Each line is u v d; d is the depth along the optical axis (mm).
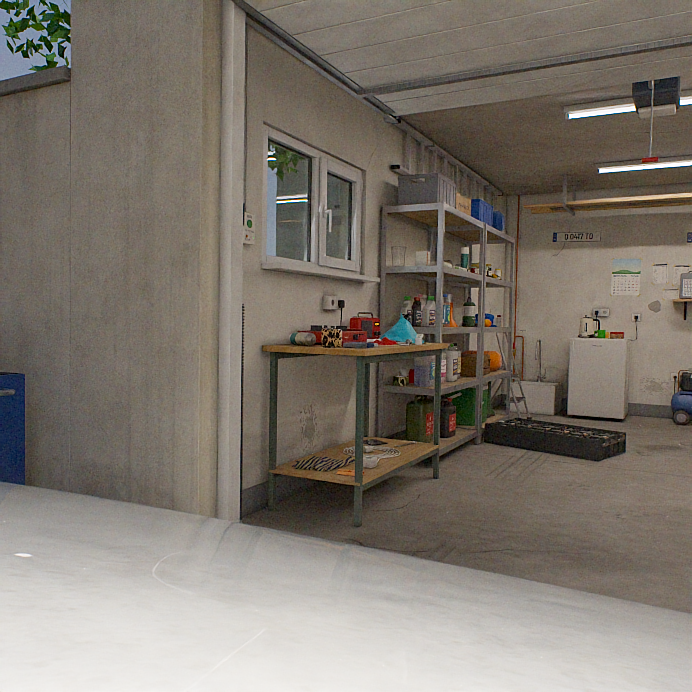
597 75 2843
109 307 2428
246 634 163
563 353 7434
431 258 5426
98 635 143
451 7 2251
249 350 3246
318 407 3882
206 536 361
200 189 2211
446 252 5834
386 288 4698
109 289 2426
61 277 2546
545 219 7485
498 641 201
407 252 5025
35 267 2616
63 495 530
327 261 3921
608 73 2818
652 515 3408
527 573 2589
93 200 2452
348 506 3469
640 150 5577
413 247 5130
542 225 7502
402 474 4211
